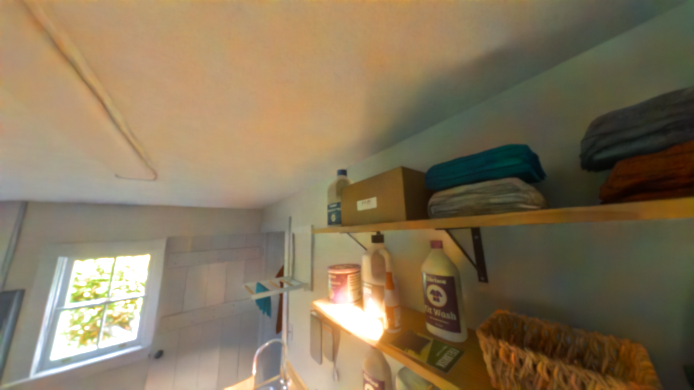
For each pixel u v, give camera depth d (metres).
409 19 0.333
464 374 0.370
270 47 0.371
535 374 0.293
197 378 1.872
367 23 0.336
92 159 0.830
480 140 0.559
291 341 1.482
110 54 0.371
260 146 0.781
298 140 0.746
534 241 0.450
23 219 1.526
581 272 0.390
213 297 2.041
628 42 0.369
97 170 0.958
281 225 1.857
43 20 0.291
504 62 0.430
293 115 0.587
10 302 1.390
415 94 0.520
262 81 0.452
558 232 0.420
